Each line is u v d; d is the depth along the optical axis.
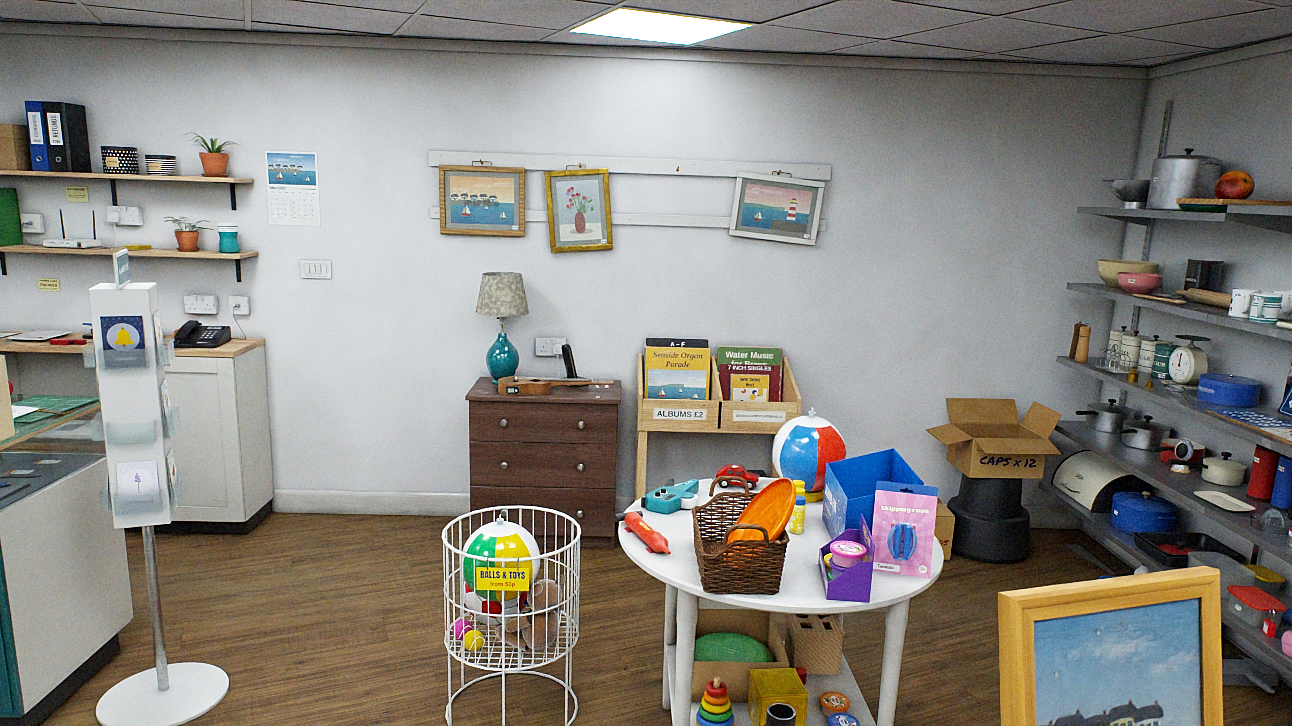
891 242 4.164
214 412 3.901
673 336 4.233
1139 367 3.794
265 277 4.112
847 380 4.308
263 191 4.025
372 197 4.045
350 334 4.184
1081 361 3.949
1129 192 3.732
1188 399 3.219
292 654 3.072
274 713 2.733
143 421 2.536
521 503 3.971
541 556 2.491
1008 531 4.023
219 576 3.645
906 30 3.337
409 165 4.019
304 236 4.075
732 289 4.191
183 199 4.022
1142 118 4.070
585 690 2.916
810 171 4.063
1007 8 2.898
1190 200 3.190
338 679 2.930
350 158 4.004
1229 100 3.488
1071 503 3.958
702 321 4.221
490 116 3.981
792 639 2.638
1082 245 4.194
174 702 2.733
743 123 4.022
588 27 3.495
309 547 3.959
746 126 4.025
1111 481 3.818
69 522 2.726
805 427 2.596
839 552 2.005
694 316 4.214
